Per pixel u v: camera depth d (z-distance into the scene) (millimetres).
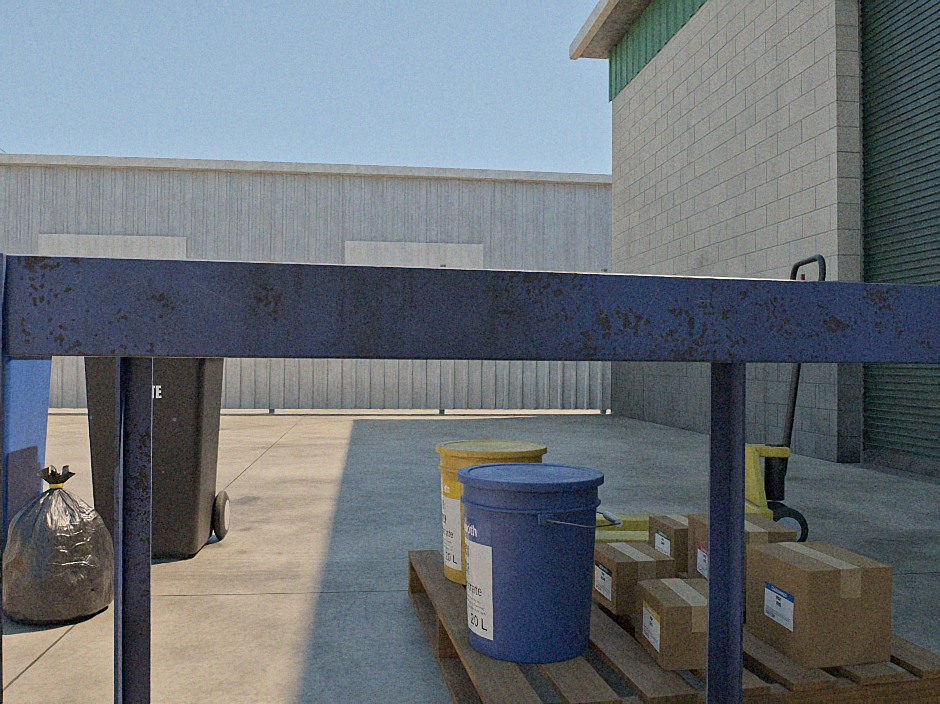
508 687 1488
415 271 510
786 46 6776
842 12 6055
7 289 459
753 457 3157
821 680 1520
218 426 3279
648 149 10166
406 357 508
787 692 1510
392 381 11262
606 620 1882
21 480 3000
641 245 10404
